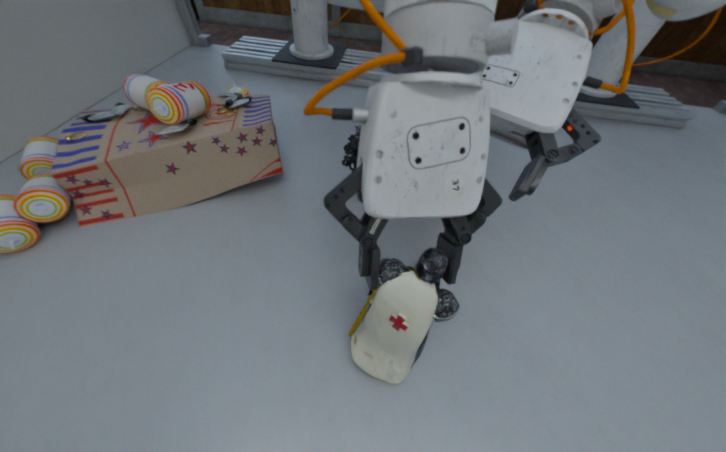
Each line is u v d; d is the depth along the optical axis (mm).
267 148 421
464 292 369
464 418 278
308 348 311
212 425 261
